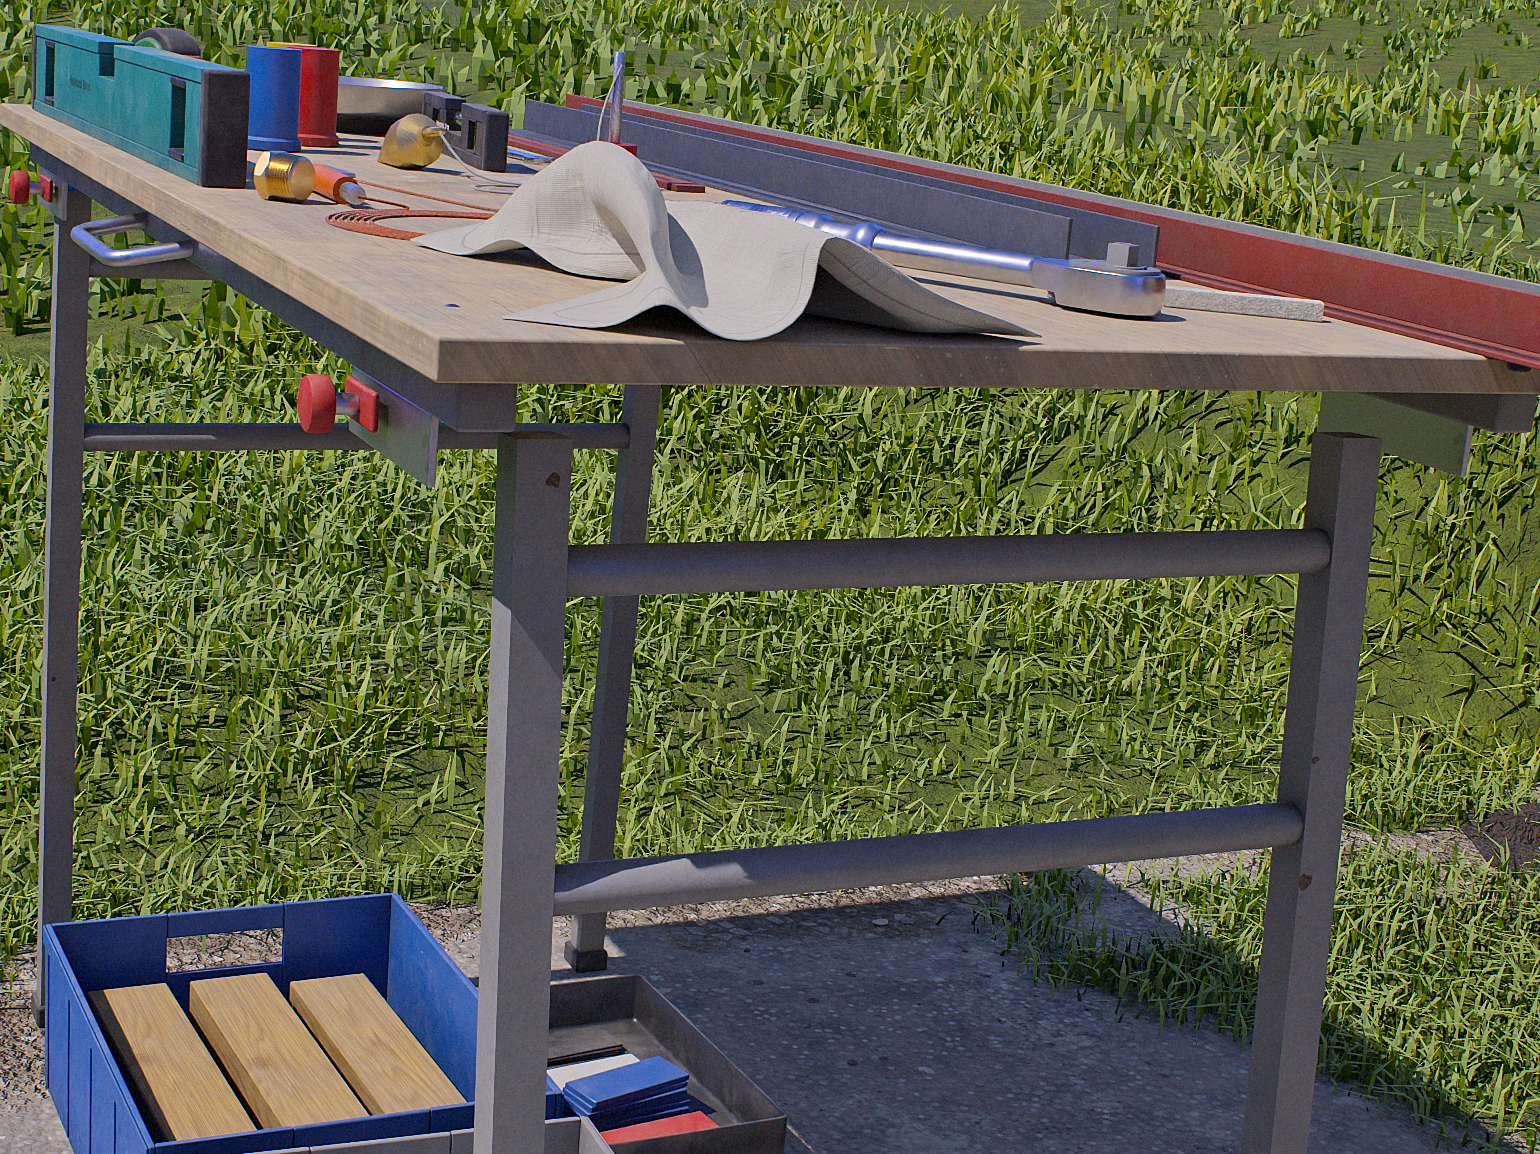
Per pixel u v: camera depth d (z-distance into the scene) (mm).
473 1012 1865
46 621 1968
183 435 1960
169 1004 1904
